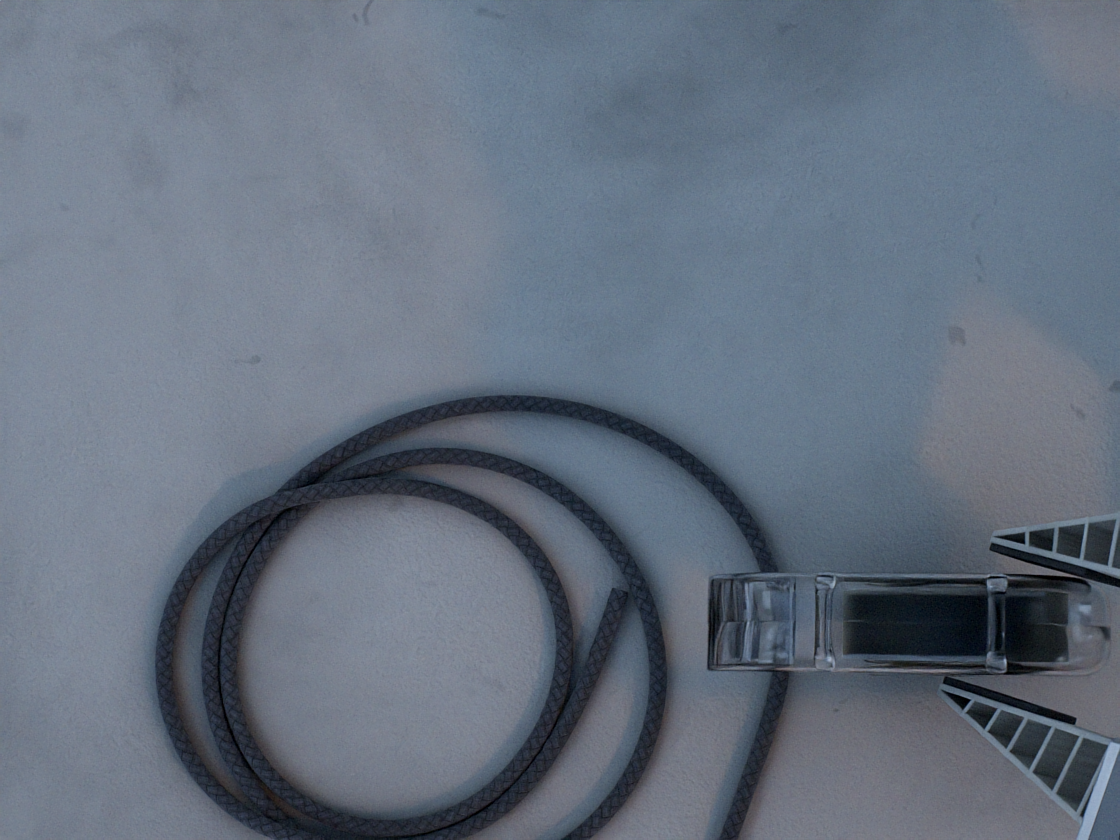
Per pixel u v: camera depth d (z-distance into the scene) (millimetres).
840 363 721
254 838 708
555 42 730
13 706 712
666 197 726
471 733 711
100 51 730
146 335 722
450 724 711
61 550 716
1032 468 718
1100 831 583
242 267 724
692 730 711
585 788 709
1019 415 719
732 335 722
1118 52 730
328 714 711
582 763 710
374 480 712
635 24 731
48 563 715
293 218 725
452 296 723
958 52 730
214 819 708
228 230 725
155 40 730
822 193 726
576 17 731
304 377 721
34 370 721
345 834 708
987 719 656
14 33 730
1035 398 720
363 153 727
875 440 719
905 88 729
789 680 712
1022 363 721
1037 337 722
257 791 705
